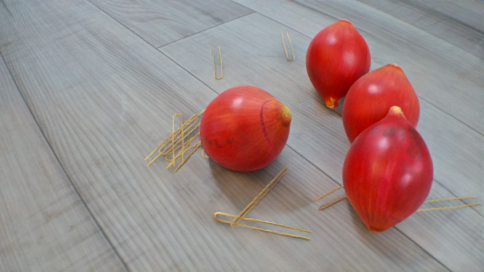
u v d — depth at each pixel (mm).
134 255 264
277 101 283
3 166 327
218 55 465
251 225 284
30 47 498
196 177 319
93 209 294
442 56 475
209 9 569
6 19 580
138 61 457
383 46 489
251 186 312
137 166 328
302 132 360
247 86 296
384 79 299
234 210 294
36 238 271
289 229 280
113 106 391
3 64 466
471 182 310
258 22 534
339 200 298
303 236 276
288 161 332
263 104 278
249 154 279
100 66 451
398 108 273
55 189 308
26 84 427
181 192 307
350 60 352
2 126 370
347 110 316
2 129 367
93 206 296
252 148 277
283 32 511
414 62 460
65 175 320
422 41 505
